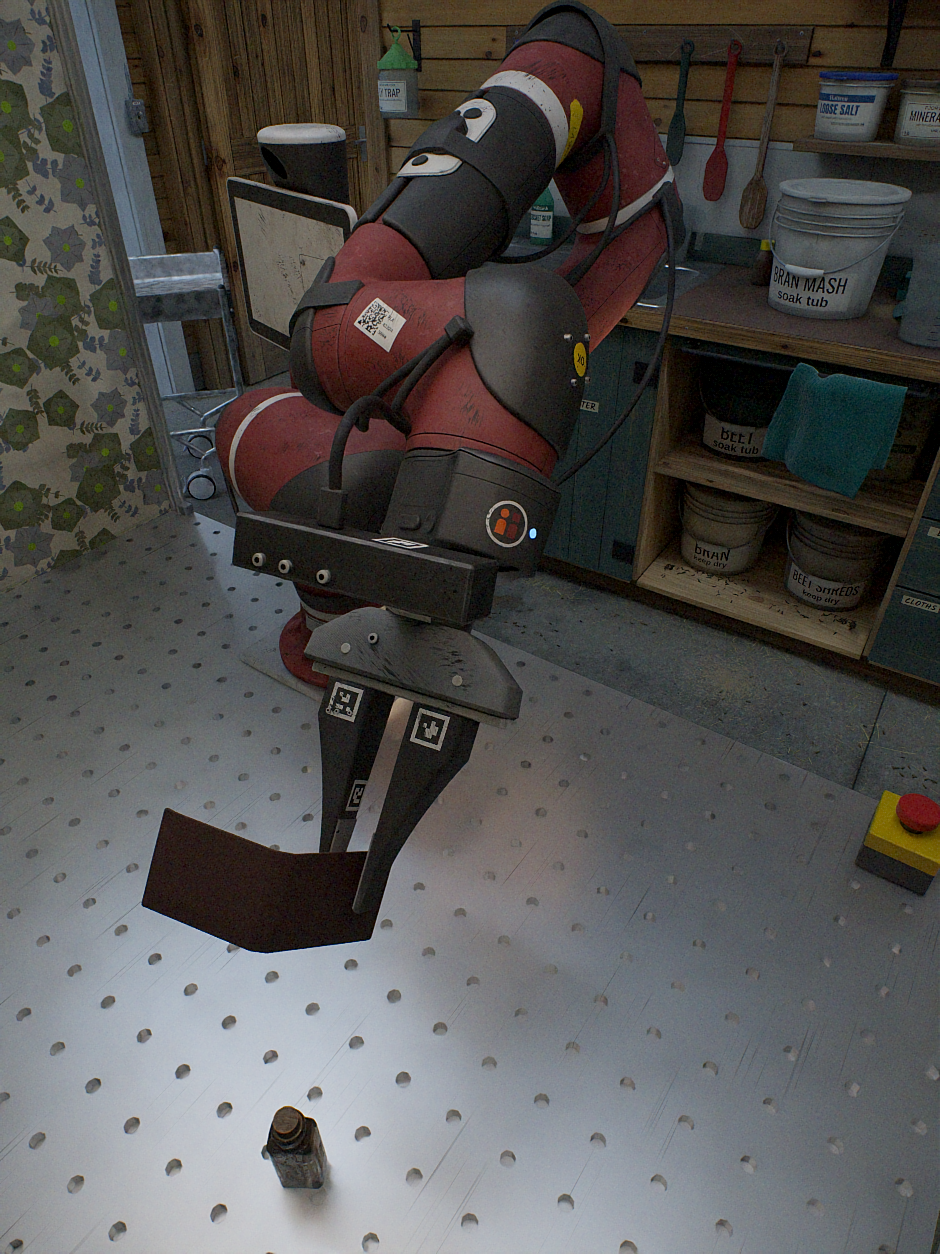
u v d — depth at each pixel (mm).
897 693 2161
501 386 414
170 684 1050
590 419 2210
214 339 3805
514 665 1076
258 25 3384
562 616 2449
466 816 870
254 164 3600
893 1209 573
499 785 905
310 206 718
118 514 1336
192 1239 561
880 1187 585
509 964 731
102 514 1311
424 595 336
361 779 443
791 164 2139
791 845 837
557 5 676
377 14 2537
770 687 2183
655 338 1990
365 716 432
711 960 733
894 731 2043
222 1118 626
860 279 1839
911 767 1943
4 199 1027
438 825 860
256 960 735
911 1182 587
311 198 712
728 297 2051
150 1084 646
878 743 2009
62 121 1051
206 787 904
